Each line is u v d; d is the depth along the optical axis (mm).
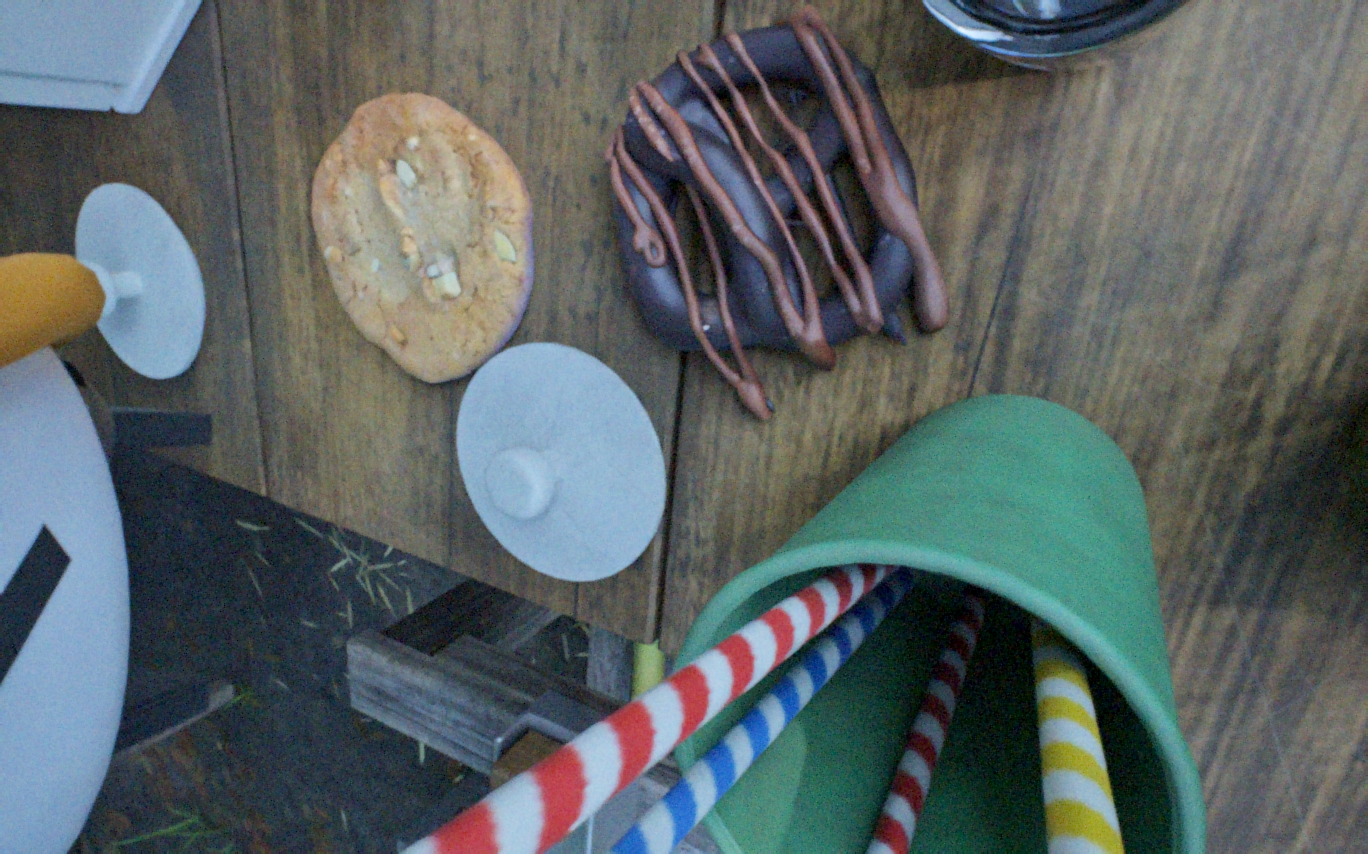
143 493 2125
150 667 2392
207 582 2105
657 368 238
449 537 301
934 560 98
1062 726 85
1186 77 161
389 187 253
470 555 298
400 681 469
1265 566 180
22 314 63
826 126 185
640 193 211
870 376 209
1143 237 173
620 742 71
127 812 2731
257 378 331
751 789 137
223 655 2175
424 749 1873
